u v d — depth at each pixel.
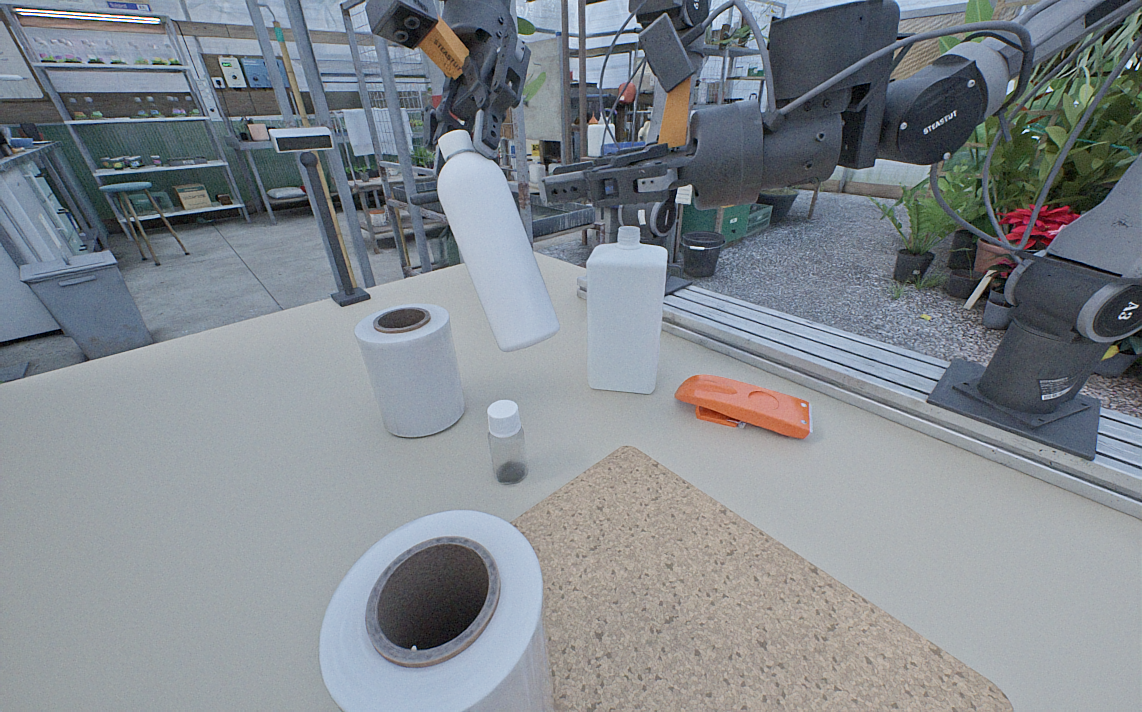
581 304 0.835
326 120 1.837
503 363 0.651
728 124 0.310
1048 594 0.332
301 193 4.914
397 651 0.181
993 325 2.206
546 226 1.727
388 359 0.449
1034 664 0.291
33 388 0.624
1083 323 0.379
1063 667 0.289
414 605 0.233
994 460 0.451
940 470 0.444
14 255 2.197
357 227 2.070
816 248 3.497
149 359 0.689
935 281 2.694
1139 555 0.357
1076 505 0.402
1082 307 0.379
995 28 0.256
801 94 0.294
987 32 0.294
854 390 0.538
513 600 0.202
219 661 0.306
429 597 0.240
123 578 0.363
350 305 0.860
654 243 0.737
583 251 3.575
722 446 0.483
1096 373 1.841
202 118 4.286
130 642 0.318
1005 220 2.100
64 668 0.304
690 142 0.351
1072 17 0.269
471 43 0.405
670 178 0.316
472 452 0.484
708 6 0.602
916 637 0.304
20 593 0.354
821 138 0.302
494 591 0.202
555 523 0.394
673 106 0.322
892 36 0.283
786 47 0.288
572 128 4.581
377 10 0.352
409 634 0.234
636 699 0.277
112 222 4.517
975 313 2.390
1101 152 1.970
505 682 0.177
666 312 0.710
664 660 0.295
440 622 0.255
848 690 0.278
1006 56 0.290
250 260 3.592
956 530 0.382
